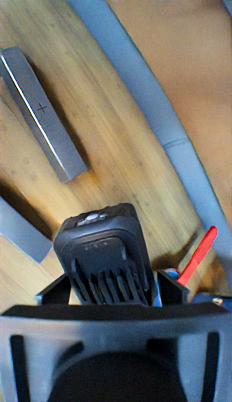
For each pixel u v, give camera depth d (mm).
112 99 293
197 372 86
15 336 81
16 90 199
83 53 268
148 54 244
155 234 328
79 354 75
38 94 206
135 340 76
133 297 157
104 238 147
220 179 303
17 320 76
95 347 75
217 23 172
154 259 324
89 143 269
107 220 151
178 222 361
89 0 241
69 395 52
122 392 50
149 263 166
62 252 153
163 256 336
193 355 88
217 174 301
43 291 112
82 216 171
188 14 182
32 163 226
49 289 117
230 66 195
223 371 74
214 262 427
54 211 239
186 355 88
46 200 234
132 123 313
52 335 75
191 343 88
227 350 75
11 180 212
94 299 161
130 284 151
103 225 150
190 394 85
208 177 315
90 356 73
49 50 238
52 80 241
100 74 283
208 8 166
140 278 163
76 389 54
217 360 76
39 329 76
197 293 389
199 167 331
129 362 67
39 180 230
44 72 235
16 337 81
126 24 230
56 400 53
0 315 77
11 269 207
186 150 326
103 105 284
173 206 355
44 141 217
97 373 61
